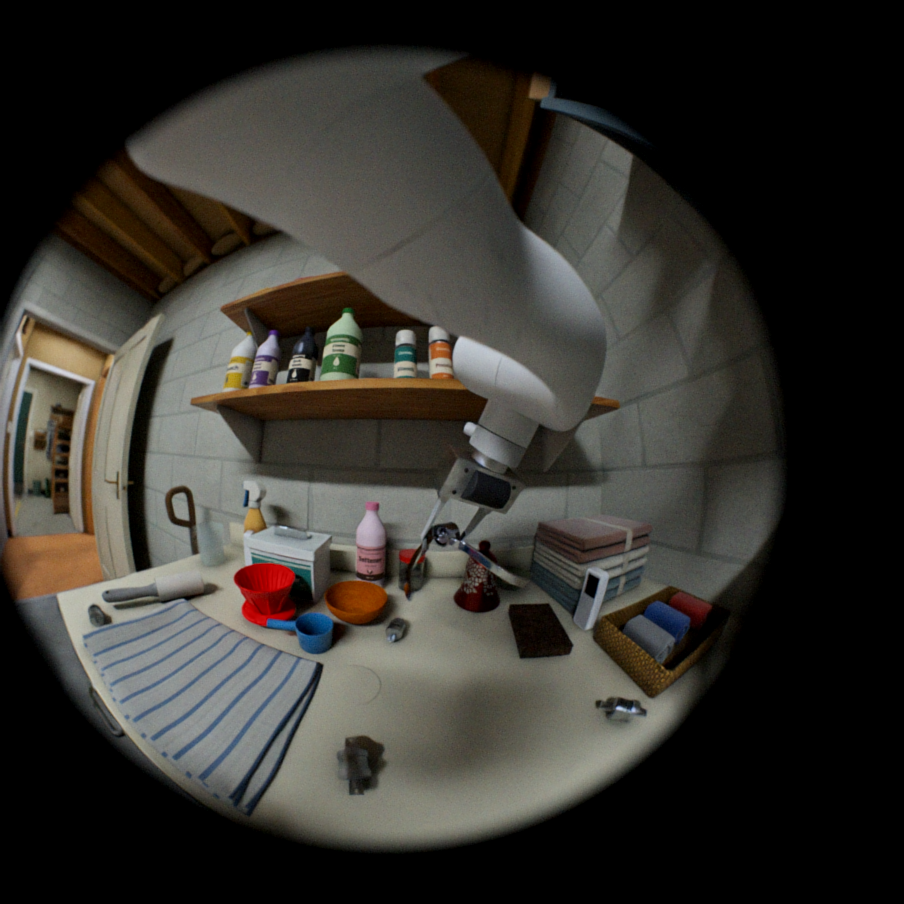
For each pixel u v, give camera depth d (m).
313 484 0.599
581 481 0.503
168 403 0.742
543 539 0.425
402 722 0.113
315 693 0.147
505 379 0.157
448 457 0.272
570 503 0.501
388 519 0.563
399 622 0.292
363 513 0.573
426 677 0.186
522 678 0.148
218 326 0.749
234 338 0.717
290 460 0.615
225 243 0.778
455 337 0.602
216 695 0.091
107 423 0.634
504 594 0.386
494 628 0.275
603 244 0.269
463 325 0.081
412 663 0.215
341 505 0.582
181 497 0.663
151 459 0.724
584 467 0.507
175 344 0.802
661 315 0.186
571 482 0.508
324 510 0.585
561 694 0.095
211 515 0.633
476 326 0.078
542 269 0.055
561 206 0.339
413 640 0.269
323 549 0.420
